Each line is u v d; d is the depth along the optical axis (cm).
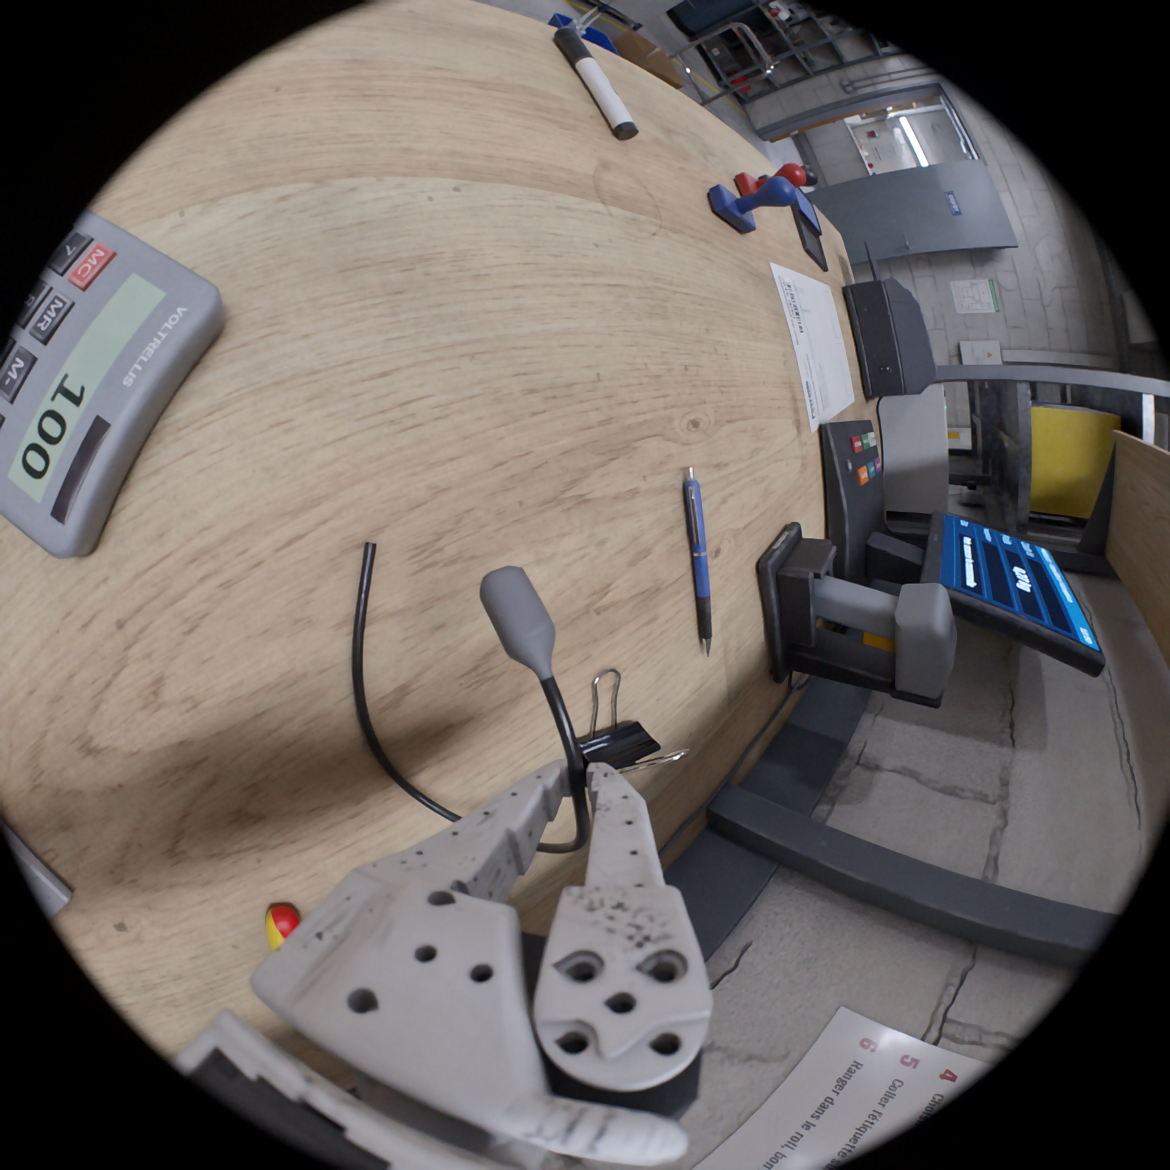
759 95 167.4
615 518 21.9
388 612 14.7
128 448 6.7
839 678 35.0
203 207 5.9
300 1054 10.4
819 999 17.5
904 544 52.6
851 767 37.8
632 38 55.5
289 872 12.1
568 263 17.2
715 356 26.4
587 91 14.5
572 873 24.1
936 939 16.8
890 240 185.6
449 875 6.2
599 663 22.6
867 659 33.4
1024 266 117.1
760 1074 13.3
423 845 7.1
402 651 15.3
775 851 29.8
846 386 51.7
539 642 10.6
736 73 148.3
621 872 6.4
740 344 28.7
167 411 7.9
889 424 79.7
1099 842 11.9
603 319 19.3
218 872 9.9
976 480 105.5
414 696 15.8
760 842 31.0
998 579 33.9
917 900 18.5
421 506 15.0
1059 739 24.3
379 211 10.7
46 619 5.4
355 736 14.2
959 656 44.8
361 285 11.4
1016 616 27.2
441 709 16.7
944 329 206.1
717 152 24.8
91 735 6.7
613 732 23.0
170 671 9.2
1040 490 59.2
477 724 18.0
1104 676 25.1
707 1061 15.7
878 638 31.0
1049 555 39.1
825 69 106.9
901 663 27.8
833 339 46.9
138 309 5.2
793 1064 13.2
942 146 171.2
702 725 31.7
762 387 31.7
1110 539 34.8
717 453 27.7
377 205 10.6
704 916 27.3
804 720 45.2
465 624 17.0
